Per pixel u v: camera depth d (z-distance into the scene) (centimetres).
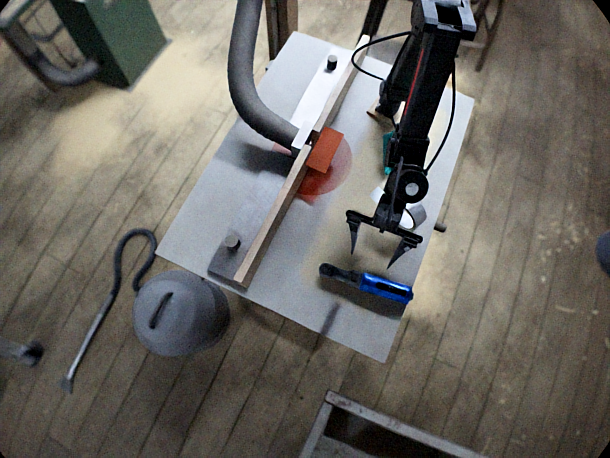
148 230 168.7
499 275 166.9
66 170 181.9
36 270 163.7
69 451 137.5
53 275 163.1
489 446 141.6
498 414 146.1
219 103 196.2
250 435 143.2
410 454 132.8
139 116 193.1
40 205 175.1
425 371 152.4
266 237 69.9
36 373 148.0
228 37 212.9
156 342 114.5
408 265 76.2
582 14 238.3
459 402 148.1
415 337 157.1
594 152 191.9
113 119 192.4
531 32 223.3
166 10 221.8
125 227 171.8
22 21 224.2
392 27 218.2
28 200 176.0
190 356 153.0
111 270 164.7
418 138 59.9
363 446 133.8
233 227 77.2
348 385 150.3
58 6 148.2
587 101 204.9
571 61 216.2
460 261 168.8
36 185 178.9
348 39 213.7
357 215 70.0
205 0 224.8
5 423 138.7
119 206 175.4
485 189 181.5
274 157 82.9
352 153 84.9
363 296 73.8
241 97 74.8
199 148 186.6
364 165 83.8
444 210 177.3
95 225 171.9
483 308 161.7
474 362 153.7
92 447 138.8
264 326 157.9
